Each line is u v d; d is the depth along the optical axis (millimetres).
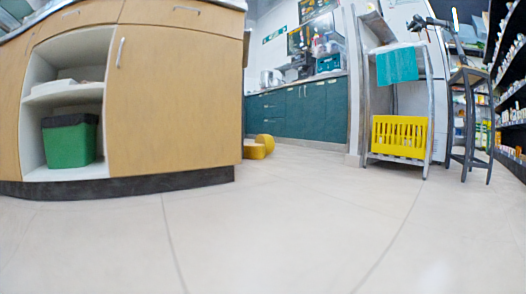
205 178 762
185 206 561
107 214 418
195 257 321
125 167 524
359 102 1096
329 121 1891
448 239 263
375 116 1045
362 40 1045
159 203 561
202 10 598
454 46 2348
